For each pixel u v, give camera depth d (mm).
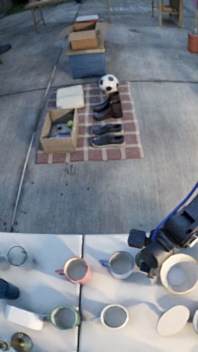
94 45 2323
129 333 623
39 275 765
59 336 636
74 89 2457
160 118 2185
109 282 731
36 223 1702
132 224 1619
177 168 1838
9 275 771
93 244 814
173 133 2058
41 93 2657
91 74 2687
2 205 1823
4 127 2381
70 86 2646
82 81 2700
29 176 1957
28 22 4928
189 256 685
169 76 2614
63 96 2389
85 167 1943
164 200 1693
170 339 590
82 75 2701
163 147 1976
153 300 677
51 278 756
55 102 2492
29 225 1698
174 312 592
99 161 1962
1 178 1983
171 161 1883
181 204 550
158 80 2573
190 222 501
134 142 2026
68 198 1795
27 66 3180
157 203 1687
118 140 1951
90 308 686
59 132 2154
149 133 2084
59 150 2019
